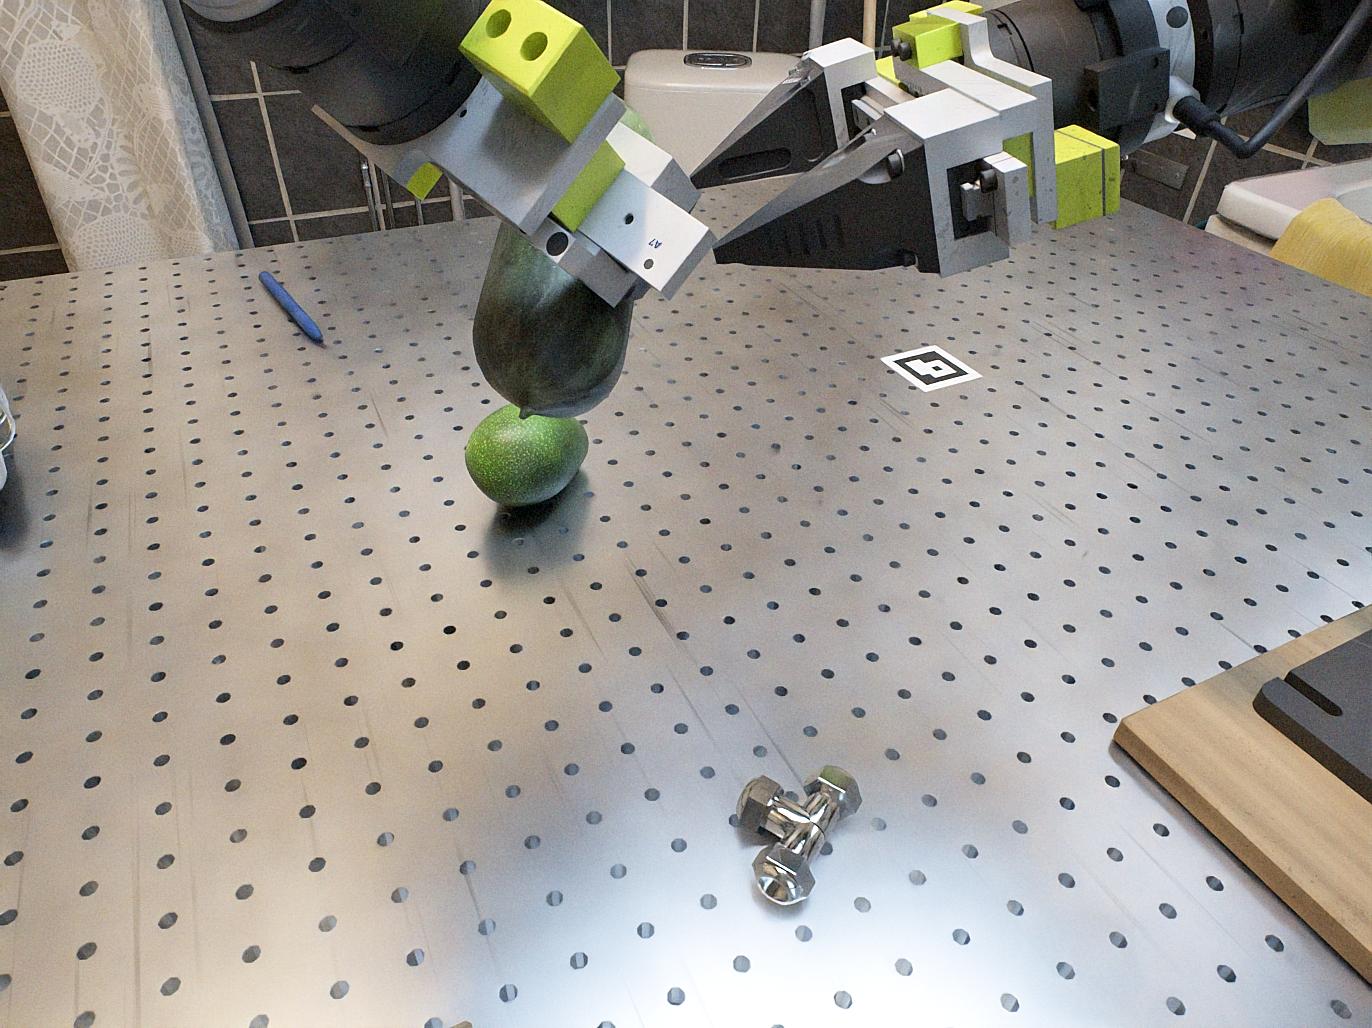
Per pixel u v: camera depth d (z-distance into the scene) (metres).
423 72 0.228
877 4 1.825
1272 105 1.345
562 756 0.378
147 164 1.216
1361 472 0.563
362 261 0.783
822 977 0.308
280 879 0.331
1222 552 0.497
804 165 0.367
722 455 0.559
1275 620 0.455
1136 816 0.362
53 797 0.356
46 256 1.457
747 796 0.342
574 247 0.231
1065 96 0.290
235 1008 0.296
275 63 0.219
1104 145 0.263
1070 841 0.352
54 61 1.100
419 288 0.742
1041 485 0.547
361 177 1.563
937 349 0.679
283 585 0.456
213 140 1.385
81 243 1.207
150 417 0.577
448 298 0.728
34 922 0.316
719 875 0.337
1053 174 0.262
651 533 0.497
